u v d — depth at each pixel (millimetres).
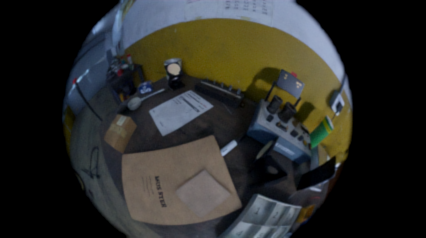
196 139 250
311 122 242
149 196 124
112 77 560
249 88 391
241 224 88
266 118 228
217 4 164
